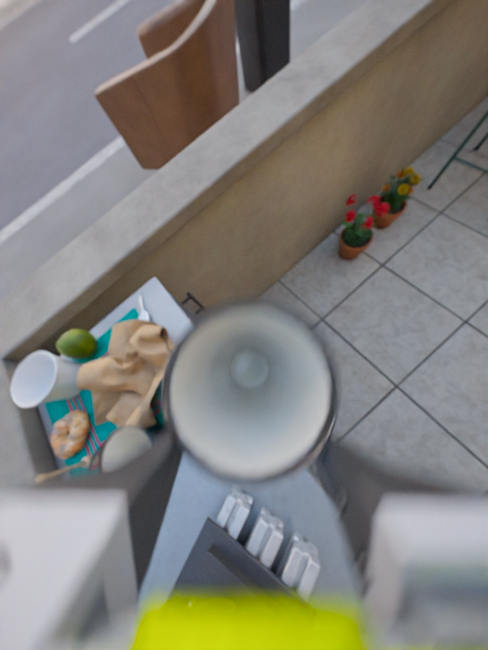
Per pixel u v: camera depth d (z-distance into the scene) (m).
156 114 1.346
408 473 0.072
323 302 1.236
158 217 0.545
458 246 1.173
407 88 0.812
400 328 1.110
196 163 0.577
